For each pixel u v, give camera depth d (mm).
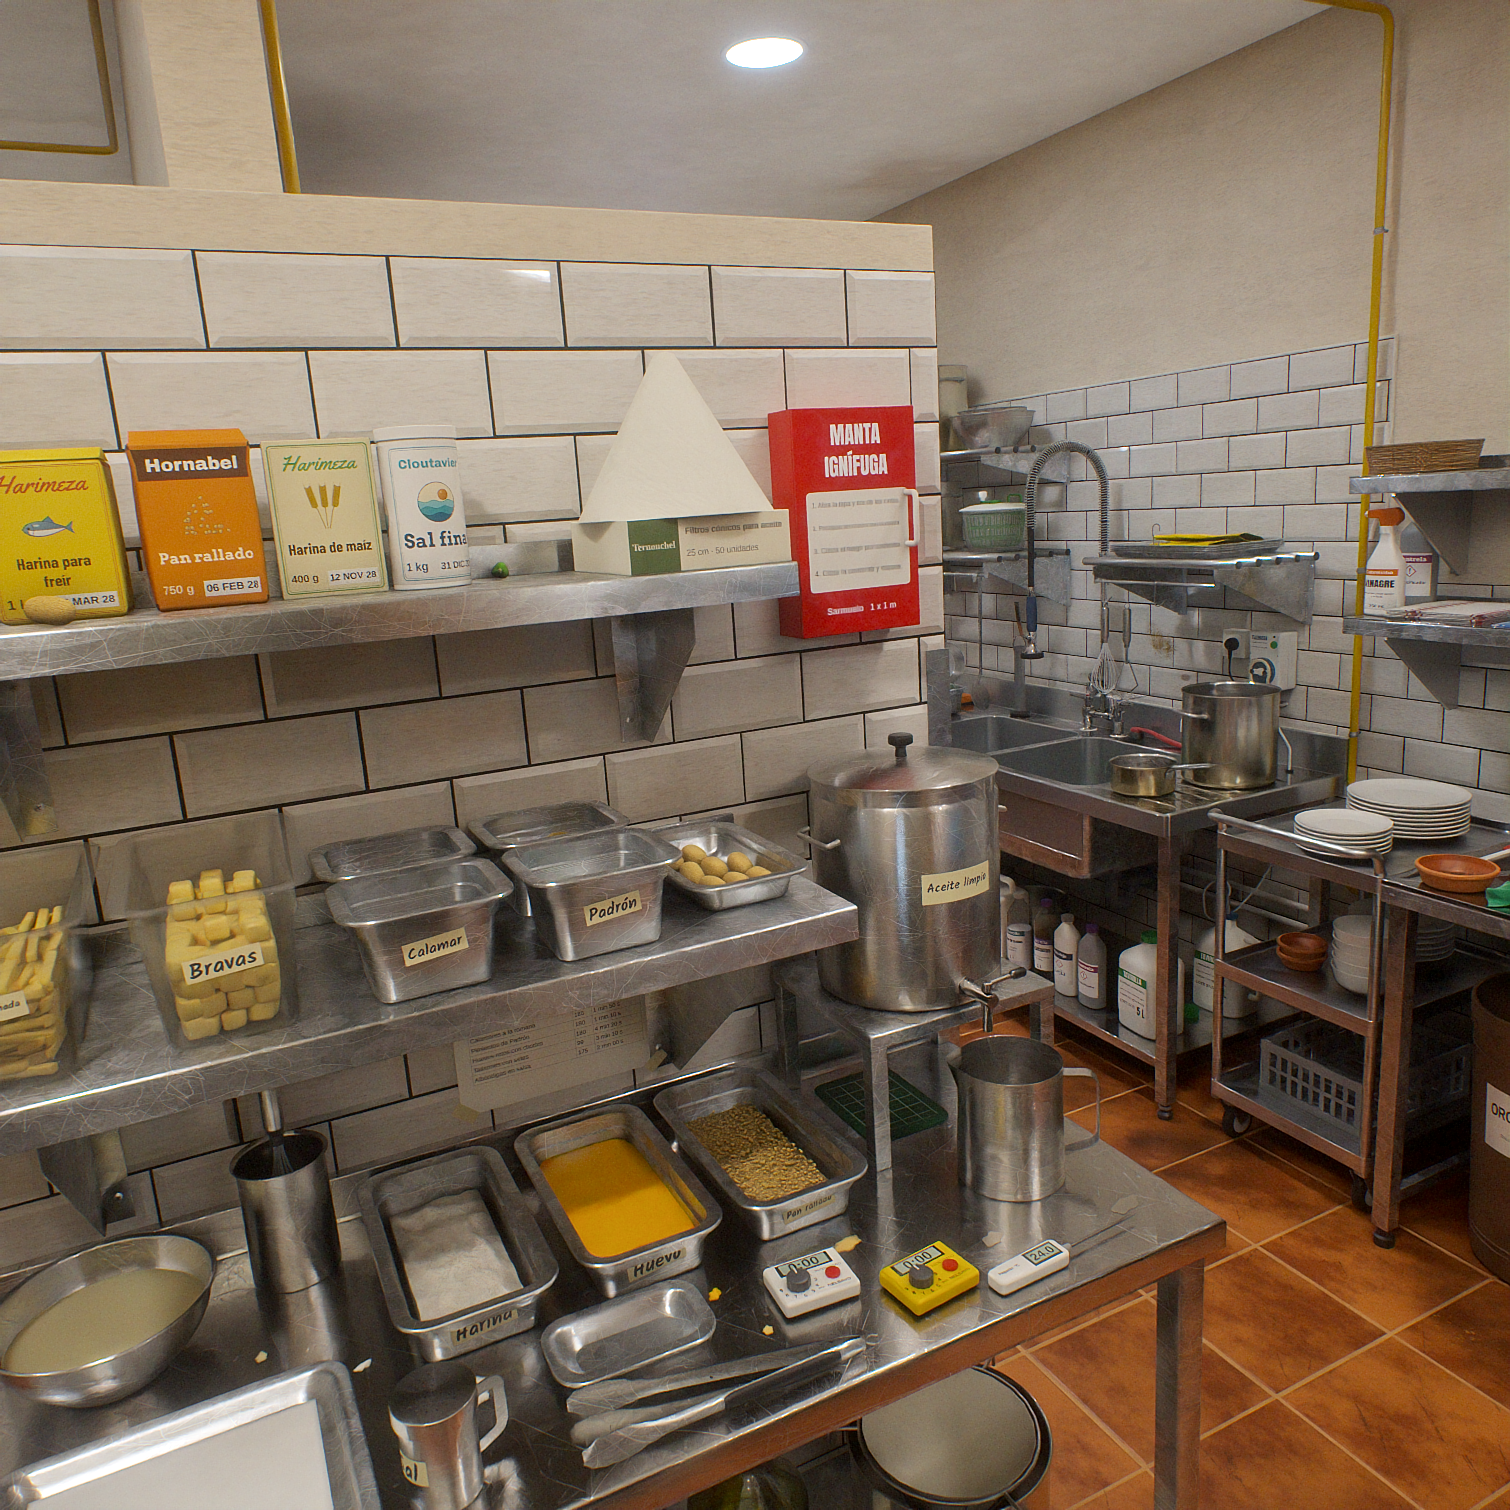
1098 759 3945
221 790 1330
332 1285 1336
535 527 1442
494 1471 1061
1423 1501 1963
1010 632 4490
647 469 1282
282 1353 1231
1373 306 2941
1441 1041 2959
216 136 1313
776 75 3188
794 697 1644
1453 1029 3080
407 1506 1029
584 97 3261
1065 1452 2109
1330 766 3276
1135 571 3578
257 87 1322
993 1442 1648
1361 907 2992
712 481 1284
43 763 1244
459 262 1351
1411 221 2862
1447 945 2833
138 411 1231
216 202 1238
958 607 4767
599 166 3925
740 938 1274
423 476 1234
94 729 1263
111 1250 1301
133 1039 1107
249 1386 1159
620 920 1233
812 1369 1141
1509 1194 2416
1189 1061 3478
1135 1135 3107
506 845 1318
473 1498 1029
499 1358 1203
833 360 1583
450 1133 1524
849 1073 1747
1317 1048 3200
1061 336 4009
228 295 1251
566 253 1409
